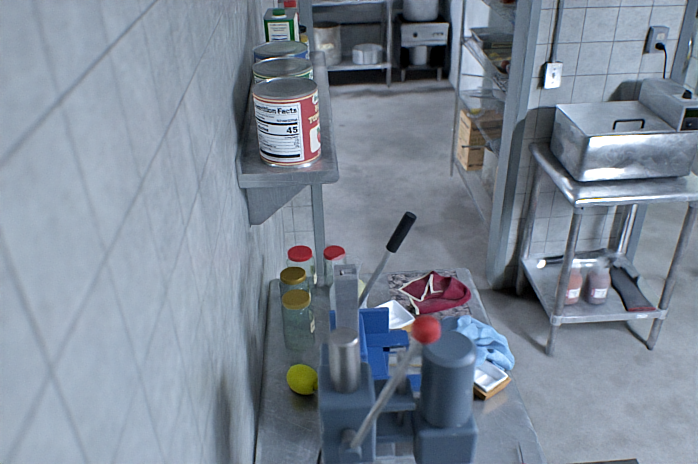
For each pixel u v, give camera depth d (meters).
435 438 1.017
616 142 2.525
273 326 1.907
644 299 2.954
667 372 2.924
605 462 2.509
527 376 2.932
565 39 2.772
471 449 1.036
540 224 3.298
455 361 0.937
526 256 3.311
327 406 0.962
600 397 2.808
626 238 3.377
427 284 2.041
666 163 2.590
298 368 1.645
